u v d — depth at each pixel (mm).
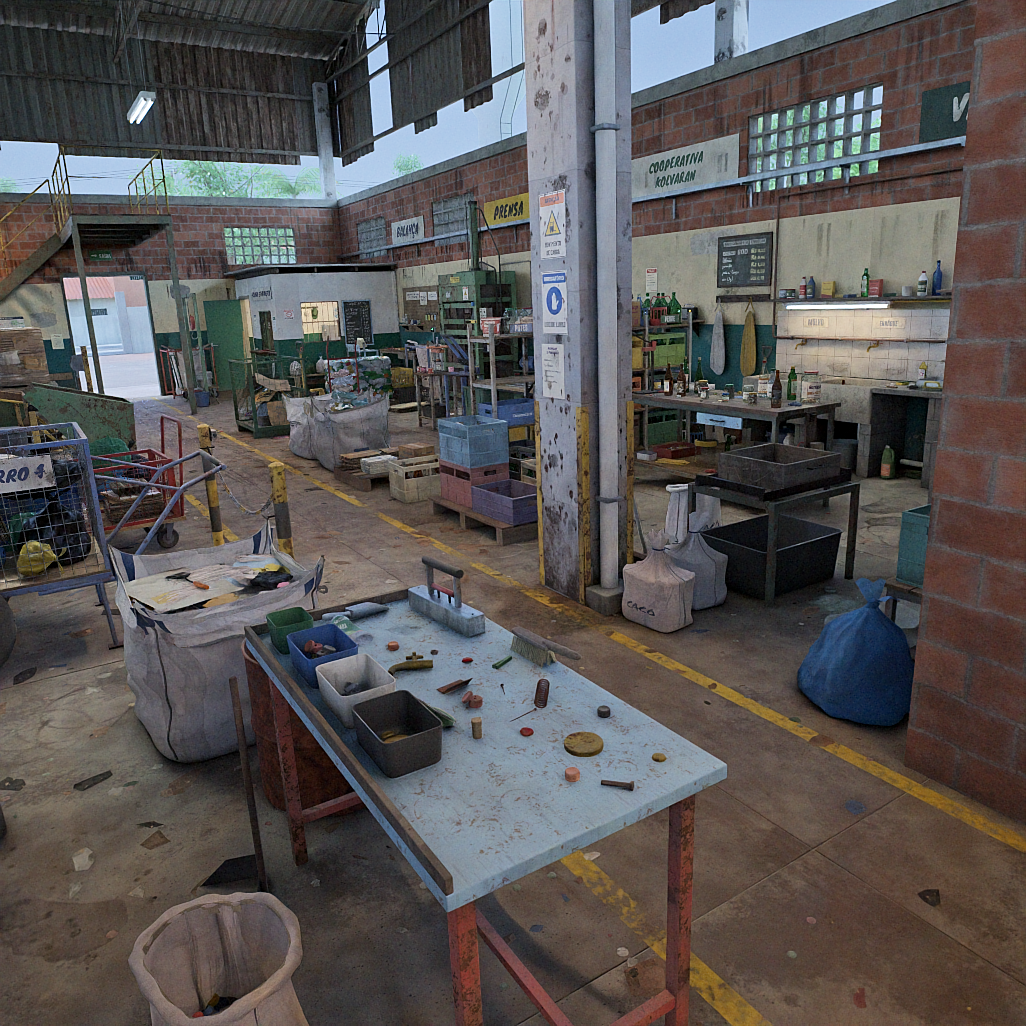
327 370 13240
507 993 2016
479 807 1521
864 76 7262
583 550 4448
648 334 8610
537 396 4584
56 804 2877
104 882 2468
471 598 4734
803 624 4166
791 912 2240
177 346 17264
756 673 3660
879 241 7411
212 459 4607
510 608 4556
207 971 1665
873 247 7472
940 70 6682
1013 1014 1885
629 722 1802
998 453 2429
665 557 4167
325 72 18075
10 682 3868
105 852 2608
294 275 15374
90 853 2602
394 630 2366
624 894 2339
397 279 16454
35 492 3896
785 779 2856
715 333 9245
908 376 7390
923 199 7004
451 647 2234
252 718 2832
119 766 3109
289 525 4073
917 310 7205
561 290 4212
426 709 1723
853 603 4418
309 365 15626
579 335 4152
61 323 16002
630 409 4425
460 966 1409
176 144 16754
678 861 1693
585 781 1589
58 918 2323
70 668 3994
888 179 7183
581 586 4526
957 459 2542
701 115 8966
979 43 2269
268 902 1604
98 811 2828
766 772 2903
